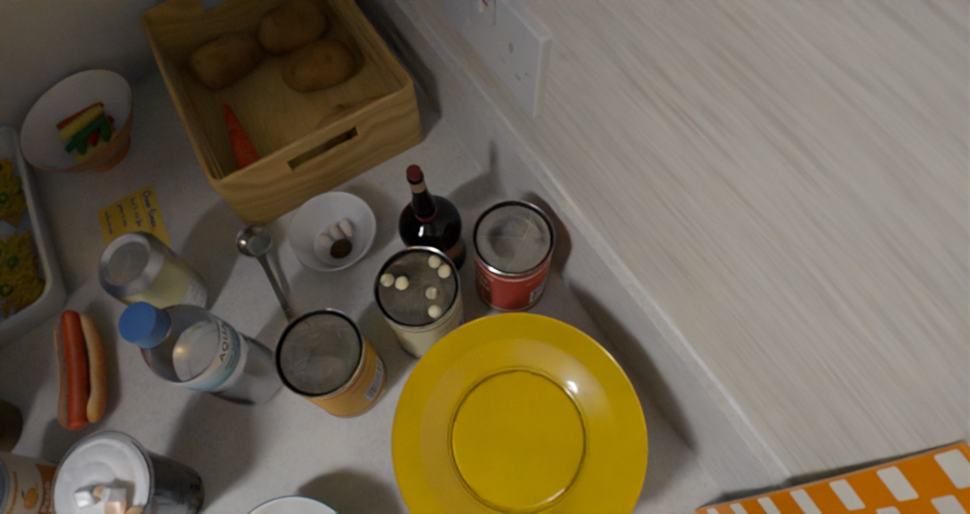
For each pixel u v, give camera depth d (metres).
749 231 0.303
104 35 0.652
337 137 0.632
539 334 0.465
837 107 0.213
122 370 0.553
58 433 0.525
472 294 0.581
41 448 0.518
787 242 0.280
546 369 0.462
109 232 0.623
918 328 0.228
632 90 0.332
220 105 0.688
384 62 0.634
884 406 0.270
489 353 0.464
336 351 0.450
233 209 0.574
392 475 0.507
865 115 0.203
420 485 0.417
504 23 0.414
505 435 0.442
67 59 0.646
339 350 0.450
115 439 0.409
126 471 0.397
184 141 0.676
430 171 0.648
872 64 0.190
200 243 0.614
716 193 0.312
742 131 0.269
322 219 0.610
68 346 0.528
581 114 0.401
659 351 0.463
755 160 0.271
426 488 0.416
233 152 0.633
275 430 0.526
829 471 0.343
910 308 0.227
